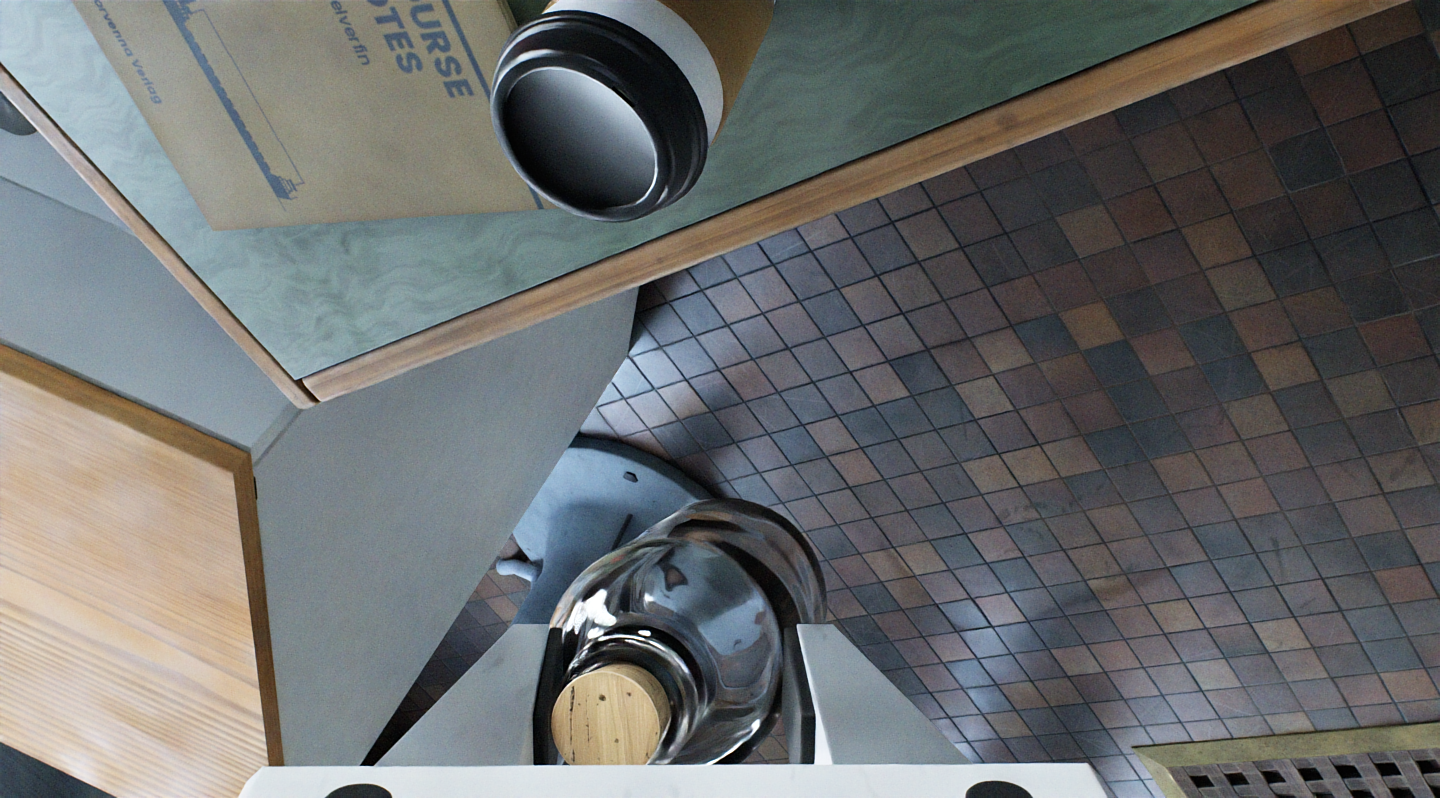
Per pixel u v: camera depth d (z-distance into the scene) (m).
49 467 1.072
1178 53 0.470
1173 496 1.782
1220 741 2.047
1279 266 1.521
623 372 1.991
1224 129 1.443
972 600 2.042
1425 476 1.629
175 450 0.994
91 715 1.353
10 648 1.318
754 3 0.472
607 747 0.211
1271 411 1.646
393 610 1.442
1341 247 1.481
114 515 1.085
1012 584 1.991
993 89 0.502
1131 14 0.467
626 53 0.420
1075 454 1.795
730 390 1.939
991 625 2.063
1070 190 1.551
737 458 2.023
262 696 1.203
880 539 2.027
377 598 1.381
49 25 0.650
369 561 1.318
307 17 0.584
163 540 1.083
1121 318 1.636
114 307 1.056
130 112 0.668
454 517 1.510
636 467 2.076
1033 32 0.483
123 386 1.015
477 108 0.583
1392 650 1.820
